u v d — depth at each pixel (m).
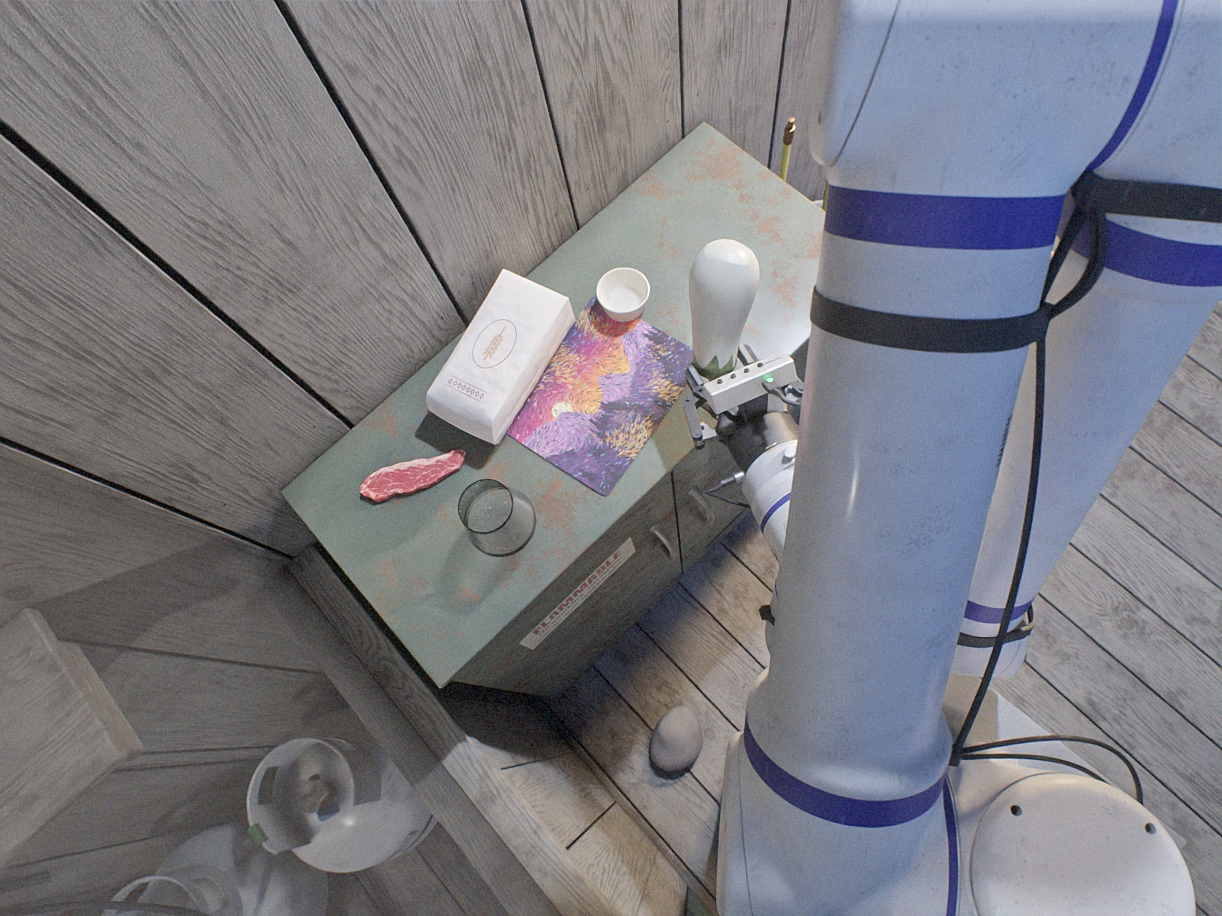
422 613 0.967
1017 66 0.379
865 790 0.558
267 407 0.911
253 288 0.774
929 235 0.418
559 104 0.901
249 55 0.610
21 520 0.771
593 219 1.111
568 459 1.003
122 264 0.657
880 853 0.584
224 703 1.371
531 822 1.038
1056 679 1.701
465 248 0.963
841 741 0.562
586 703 1.803
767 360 0.793
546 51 0.829
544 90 0.876
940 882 0.596
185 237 0.681
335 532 1.013
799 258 1.054
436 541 0.993
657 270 1.074
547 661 1.359
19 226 0.578
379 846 1.483
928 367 0.444
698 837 1.690
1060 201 0.425
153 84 0.575
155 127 0.598
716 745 1.742
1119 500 1.800
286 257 0.776
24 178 0.558
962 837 0.605
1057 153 0.405
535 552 0.973
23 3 0.488
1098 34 0.367
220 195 0.677
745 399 0.789
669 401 1.011
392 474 1.017
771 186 1.093
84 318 0.667
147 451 0.826
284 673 1.461
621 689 1.803
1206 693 1.659
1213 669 1.672
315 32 0.634
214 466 0.917
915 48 0.382
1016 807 0.602
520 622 1.038
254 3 0.585
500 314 0.996
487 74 0.794
